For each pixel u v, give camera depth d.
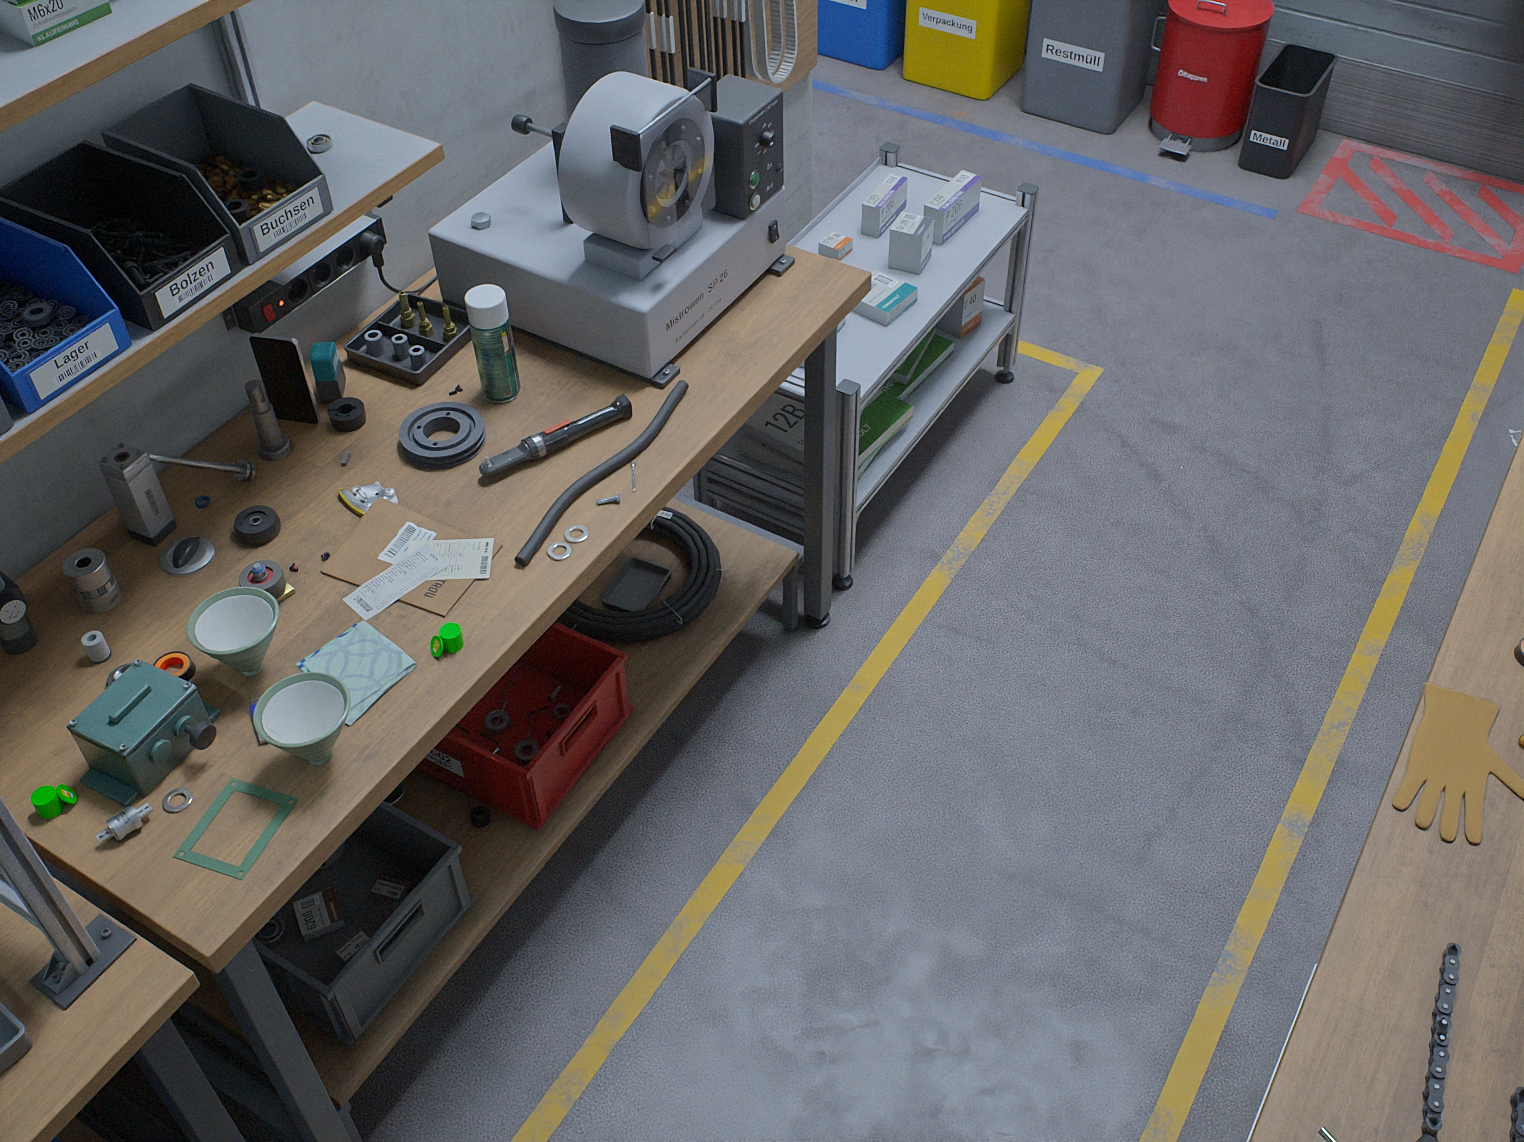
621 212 2.201
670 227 2.319
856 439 2.989
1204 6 4.346
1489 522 2.128
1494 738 1.853
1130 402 3.724
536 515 2.162
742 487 3.241
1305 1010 1.598
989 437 3.635
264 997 1.874
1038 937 2.662
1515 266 4.124
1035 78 4.668
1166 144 4.546
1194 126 4.517
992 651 3.143
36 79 1.546
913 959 2.634
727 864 2.777
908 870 2.764
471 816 2.556
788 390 2.969
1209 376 3.794
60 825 1.787
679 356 2.426
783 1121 2.429
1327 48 4.504
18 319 1.766
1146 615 3.211
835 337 2.682
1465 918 1.674
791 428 3.229
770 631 3.192
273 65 2.151
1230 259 4.166
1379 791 2.877
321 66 2.231
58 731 1.889
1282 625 3.186
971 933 2.669
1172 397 3.736
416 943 2.345
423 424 2.272
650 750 2.969
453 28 2.448
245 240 1.868
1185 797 2.873
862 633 3.184
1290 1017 2.547
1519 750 1.840
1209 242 4.227
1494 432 3.626
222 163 2.020
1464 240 4.219
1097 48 4.493
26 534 2.076
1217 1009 2.558
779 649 3.155
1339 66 4.516
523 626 2.007
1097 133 4.668
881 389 3.374
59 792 1.791
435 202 2.567
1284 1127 1.507
